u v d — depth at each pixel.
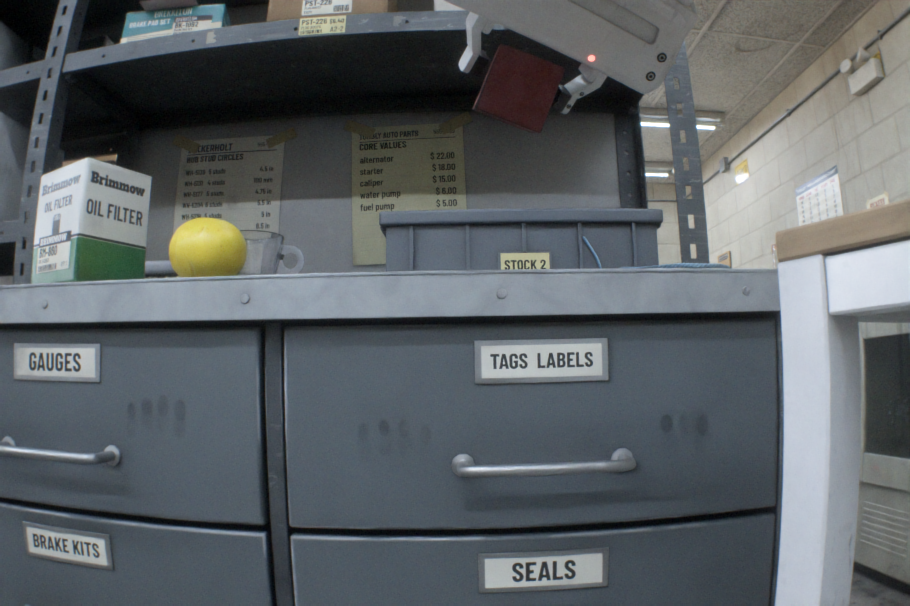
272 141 1.146
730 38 3.396
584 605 0.497
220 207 1.131
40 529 0.490
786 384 0.315
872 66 2.826
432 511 0.503
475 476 0.467
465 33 0.869
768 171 4.382
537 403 0.512
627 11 0.461
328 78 1.058
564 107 0.517
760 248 4.602
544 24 0.456
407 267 0.858
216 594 0.492
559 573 0.497
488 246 0.861
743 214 4.886
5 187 0.908
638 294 0.509
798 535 0.298
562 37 0.465
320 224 1.134
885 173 2.929
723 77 3.907
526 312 0.506
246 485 0.502
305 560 0.497
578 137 1.156
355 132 1.149
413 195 1.139
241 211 1.132
